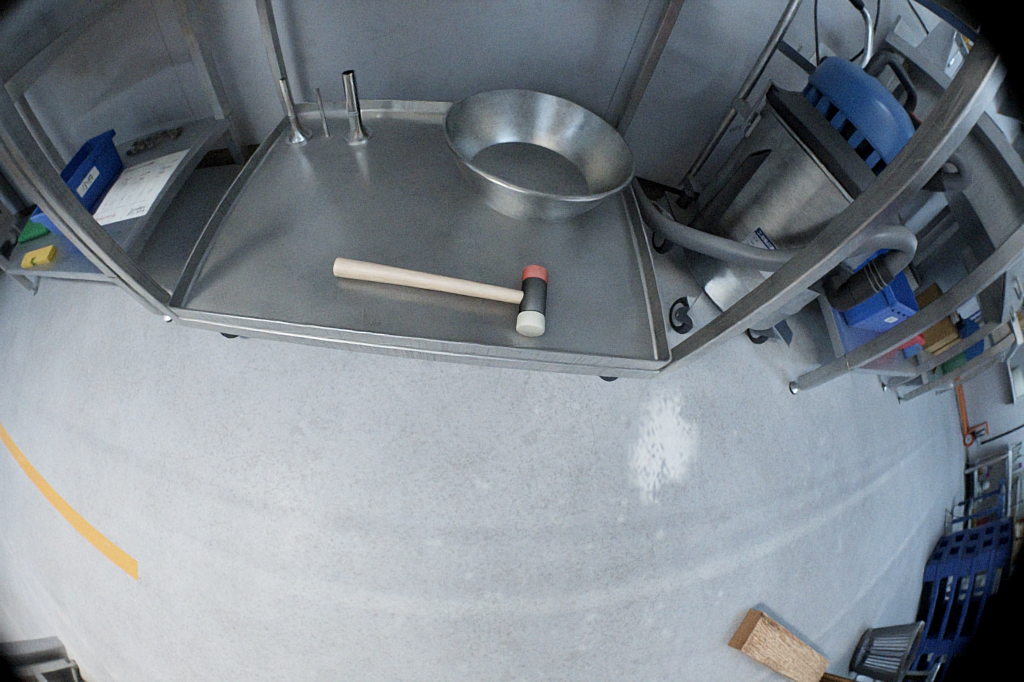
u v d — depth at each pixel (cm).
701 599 41.6
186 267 39.0
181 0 24.7
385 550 43.4
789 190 32.7
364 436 50.9
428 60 57.4
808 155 27.3
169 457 42.4
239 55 48.2
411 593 40.8
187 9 27.4
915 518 42.6
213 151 73.6
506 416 55.0
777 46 28.1
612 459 53.4
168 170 47.4
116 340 49.1
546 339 43.5
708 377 62.3
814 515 48.7
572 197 41.0
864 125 18.0
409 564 42.9
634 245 52.8
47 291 48.3
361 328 41.3
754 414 59.5
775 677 27.8
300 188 50.9
